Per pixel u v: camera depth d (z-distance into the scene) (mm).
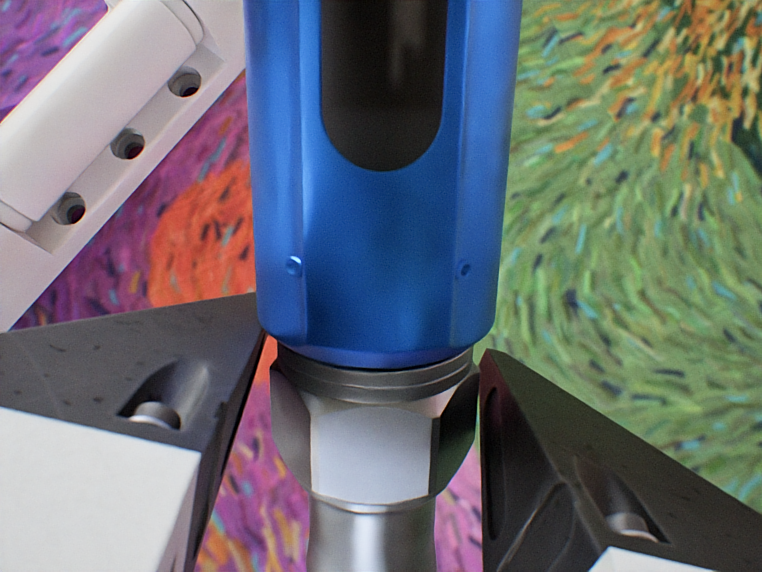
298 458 110
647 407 184
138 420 70
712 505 87
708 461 181
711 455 181
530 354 187
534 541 88
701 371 186
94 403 71
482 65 85
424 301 90
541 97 203
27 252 175
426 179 84
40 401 68
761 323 189
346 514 114
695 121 202
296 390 106
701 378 185
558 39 207
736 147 200
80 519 56
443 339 93
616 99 203
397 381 99
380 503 107
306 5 78
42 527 54
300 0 78
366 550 116
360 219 85
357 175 83
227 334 101
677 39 207
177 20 173
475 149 88
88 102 167
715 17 209
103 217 192
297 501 178
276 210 93
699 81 204
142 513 58
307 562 129
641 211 195
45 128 164
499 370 119
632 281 191
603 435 101
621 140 200
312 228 87
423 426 102
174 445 67
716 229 194
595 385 185
